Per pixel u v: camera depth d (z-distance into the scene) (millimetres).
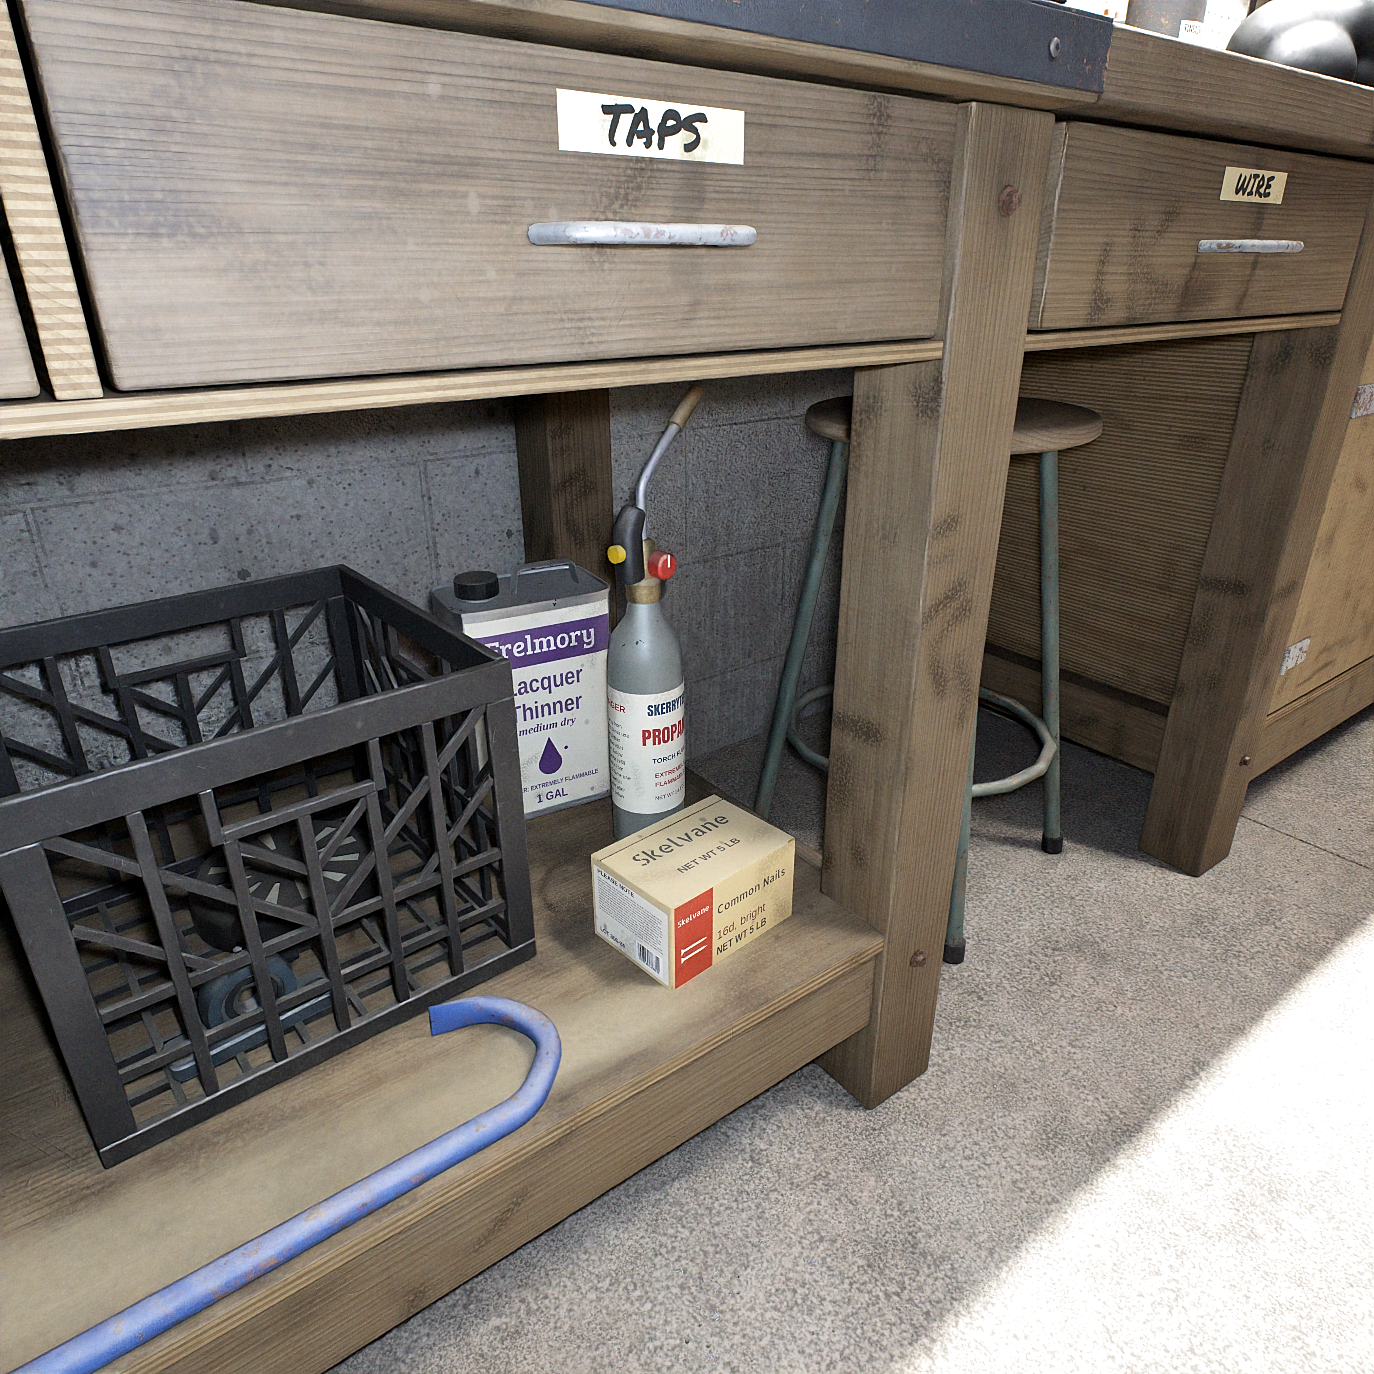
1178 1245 794
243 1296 544
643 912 767
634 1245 796
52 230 335
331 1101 671
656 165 462
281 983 720
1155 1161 869
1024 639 1472
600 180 447
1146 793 1476
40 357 361
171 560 1013
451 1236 634
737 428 1418
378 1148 635
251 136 358
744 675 1600
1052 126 621
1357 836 1362
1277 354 1038
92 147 331
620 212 458
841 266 552
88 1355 497
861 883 843
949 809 824
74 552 957
